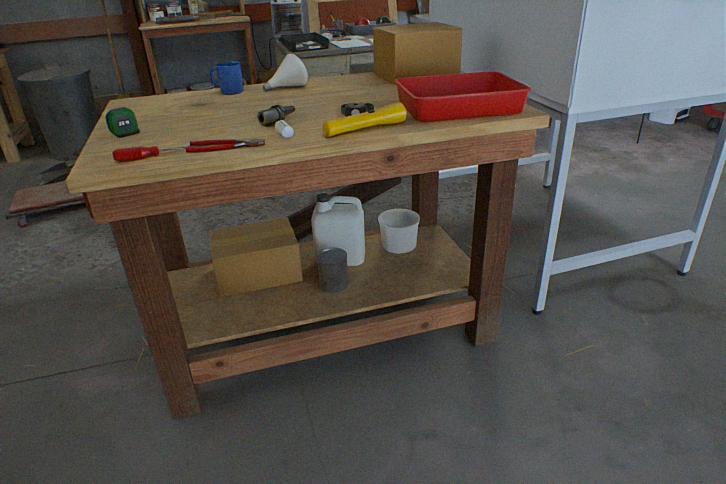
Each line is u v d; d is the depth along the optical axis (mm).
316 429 1573
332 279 1786
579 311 2018
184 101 1702
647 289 2124
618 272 2241
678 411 1572
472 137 1399
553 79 1618
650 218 2656
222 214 2880
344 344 1701
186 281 1918
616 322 1951
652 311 1999
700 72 1672
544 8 1592
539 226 2625
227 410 1650
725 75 1713
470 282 1803
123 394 1724
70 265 2464
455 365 1789
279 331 1984
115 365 1849
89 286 2301
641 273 2227
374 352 1862
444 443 1510
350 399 1673
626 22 1494
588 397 1638
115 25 3962
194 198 1257
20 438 1574
